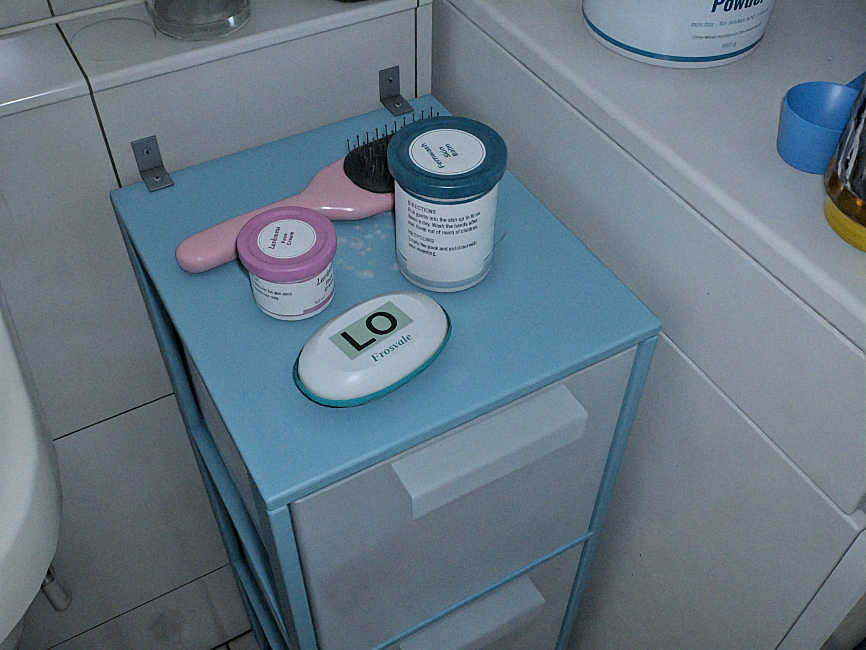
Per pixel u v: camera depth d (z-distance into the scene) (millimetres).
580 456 628
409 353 504
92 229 665
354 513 521
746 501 586
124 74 595
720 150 530
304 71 668
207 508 971
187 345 541
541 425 567
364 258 594
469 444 536
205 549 1022
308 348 507
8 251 642
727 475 594
